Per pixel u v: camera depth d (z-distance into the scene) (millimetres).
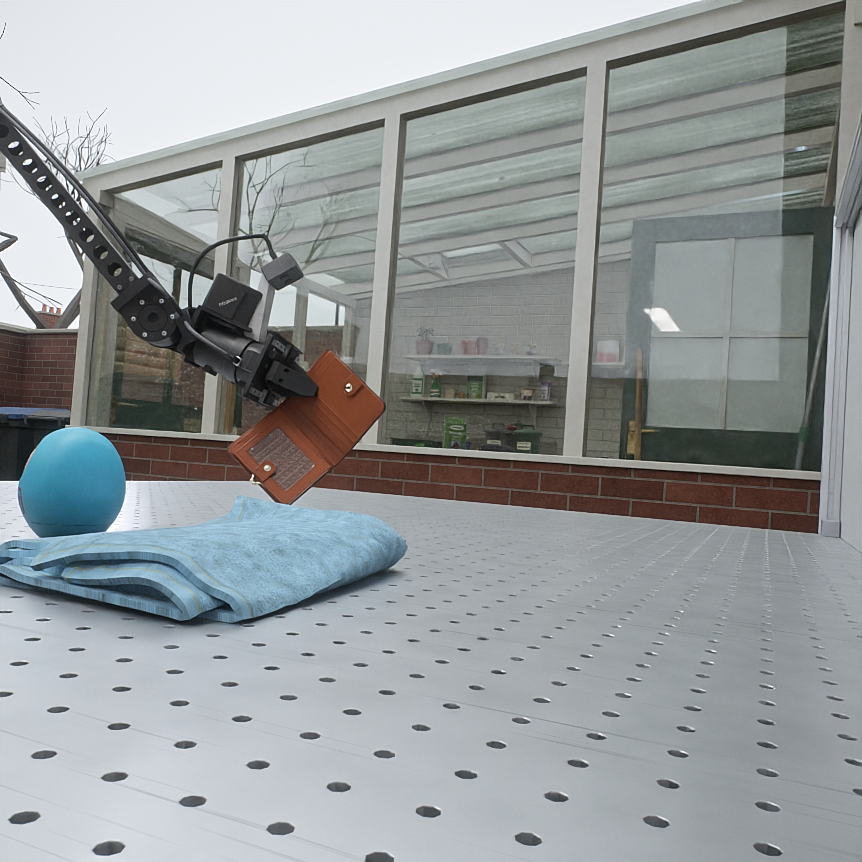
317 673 289
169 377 4420
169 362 4427
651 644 377
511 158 3842
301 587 414
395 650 331
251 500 603
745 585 609
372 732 232
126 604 367
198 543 400
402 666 307
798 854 174
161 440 3588
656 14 2715
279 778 195
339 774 200
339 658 312
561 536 928
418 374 5810
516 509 1414
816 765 230
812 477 2431
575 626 407
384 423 3182
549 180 4103
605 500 2712
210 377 3509
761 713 277
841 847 179
